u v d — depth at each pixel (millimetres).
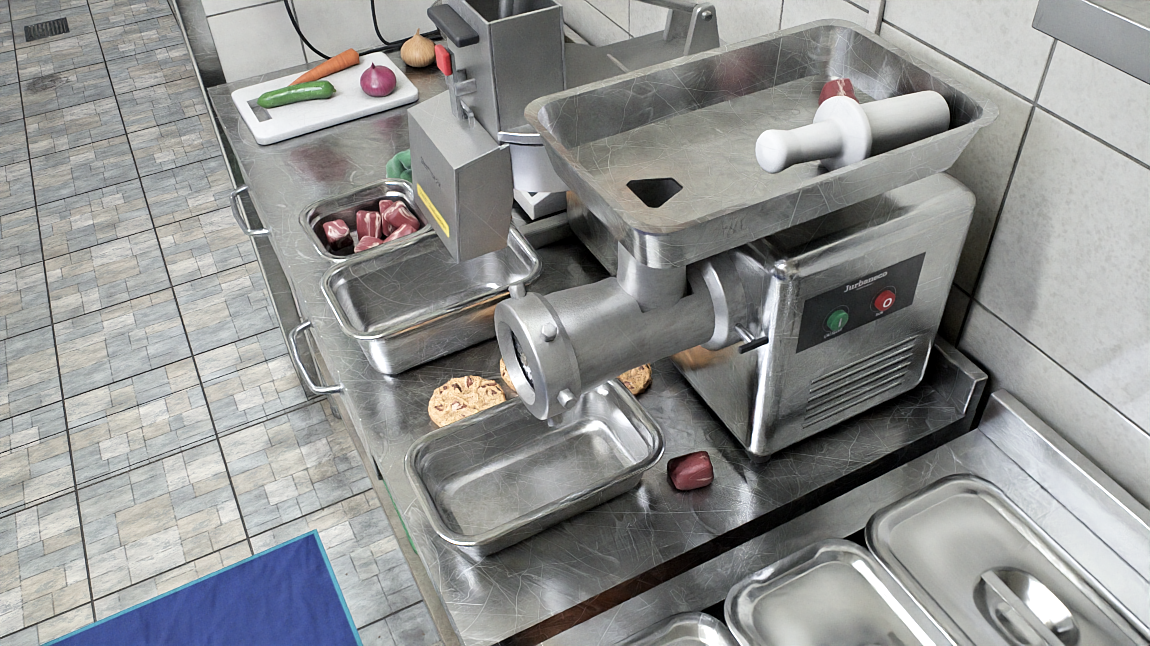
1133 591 921
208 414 2366
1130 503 927
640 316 897
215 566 2032
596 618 920
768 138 803
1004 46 920
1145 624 890
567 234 1367
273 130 1604
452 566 969
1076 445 1010
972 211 931
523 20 946
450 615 936
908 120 844
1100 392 956
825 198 801
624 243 789
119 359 2527
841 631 902
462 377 1156
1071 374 986
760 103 961
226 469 2234
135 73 3772
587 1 1717
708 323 927
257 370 2479
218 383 2447
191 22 1713
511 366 944
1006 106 942
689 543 981
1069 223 921
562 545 984
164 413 2374
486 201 1050
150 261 2845
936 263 953
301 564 1137
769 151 803
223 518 2126
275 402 2390
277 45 1816
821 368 969
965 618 907
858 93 970
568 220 1336
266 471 2224
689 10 1107
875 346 994
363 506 2139
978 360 1104
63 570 2035
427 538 996
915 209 903
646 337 902
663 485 1038
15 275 2815
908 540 975
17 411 2395
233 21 1750
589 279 1306
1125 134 834
